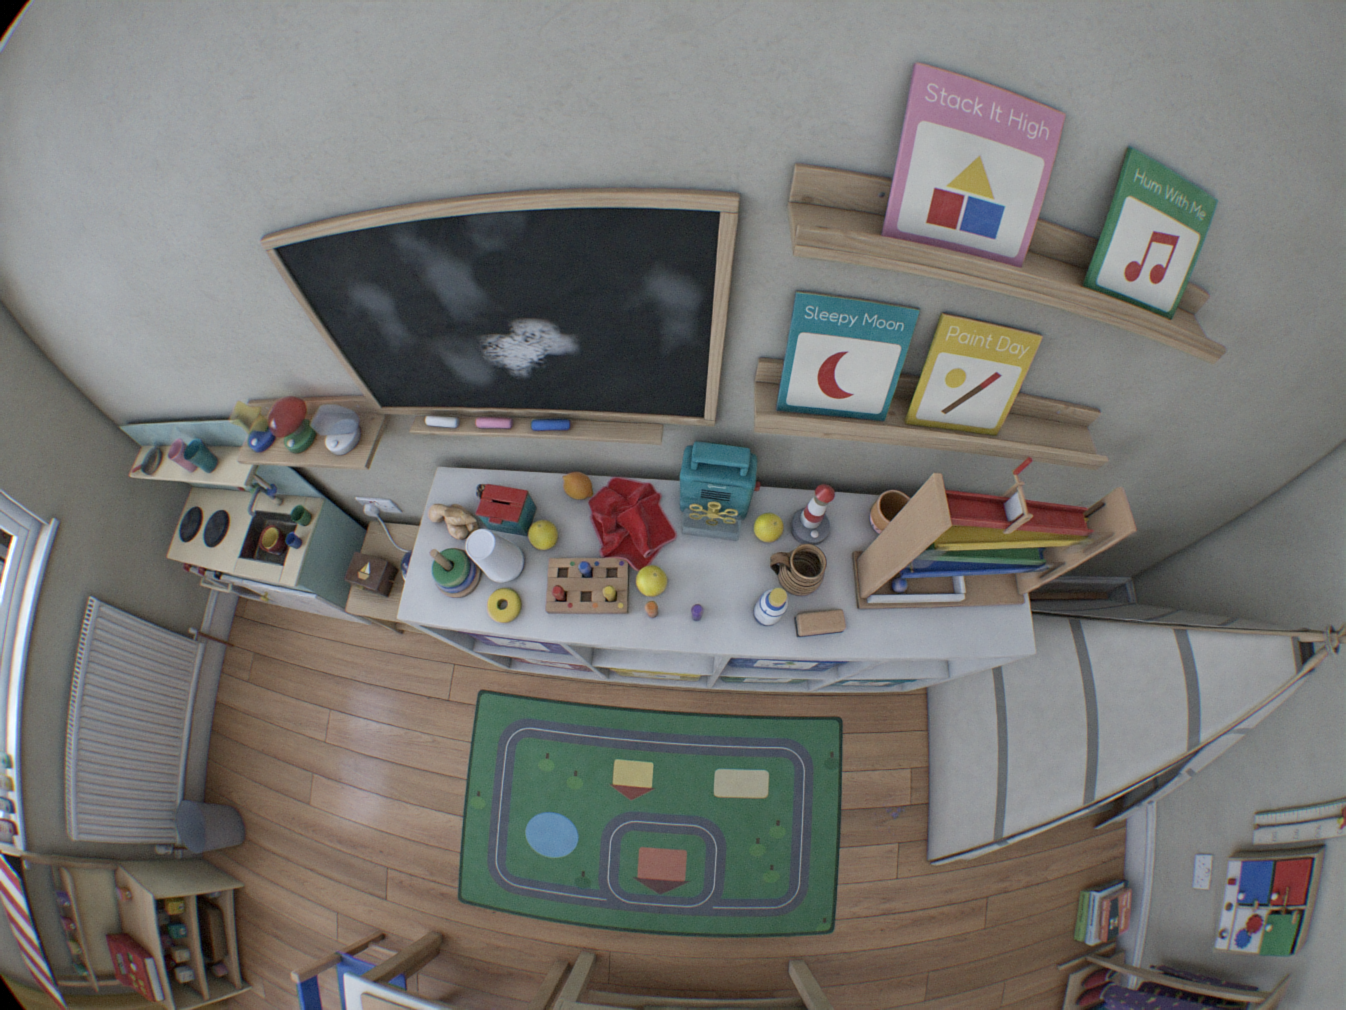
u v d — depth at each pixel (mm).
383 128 430
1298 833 548
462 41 350
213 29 215
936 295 650
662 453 1104
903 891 1359
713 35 363
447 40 345
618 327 749
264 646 1623
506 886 1331
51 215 284
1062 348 696
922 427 823
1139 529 1295
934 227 485
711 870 1399
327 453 922
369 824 1375
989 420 799
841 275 643
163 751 1082
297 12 254
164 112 280
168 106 276
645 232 589
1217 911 736
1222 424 768
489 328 751
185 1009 474
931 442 804
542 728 1588
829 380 770
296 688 1565
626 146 488
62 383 713
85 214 342
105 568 969
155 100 254
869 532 1116
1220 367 628
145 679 1065
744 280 668
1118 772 925
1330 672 643
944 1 289
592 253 621
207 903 978
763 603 938
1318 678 689
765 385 846
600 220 572
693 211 557
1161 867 1117
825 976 1220
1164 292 477
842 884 1380
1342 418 592
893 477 1132
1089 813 1425
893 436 799
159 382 831
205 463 992
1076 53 289
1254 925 504
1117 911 1111
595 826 1451
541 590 1031
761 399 832
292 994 950
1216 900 769
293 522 1381
